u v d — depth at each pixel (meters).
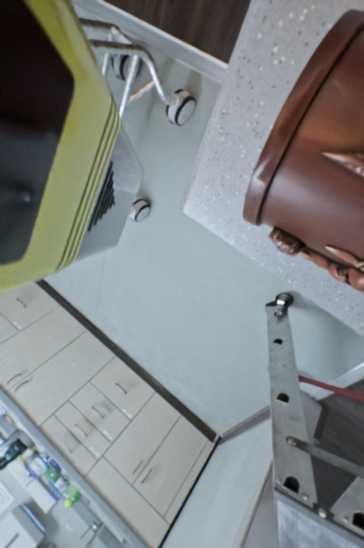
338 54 0.087
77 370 2.212
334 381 1.328
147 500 1.808
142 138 1.280
